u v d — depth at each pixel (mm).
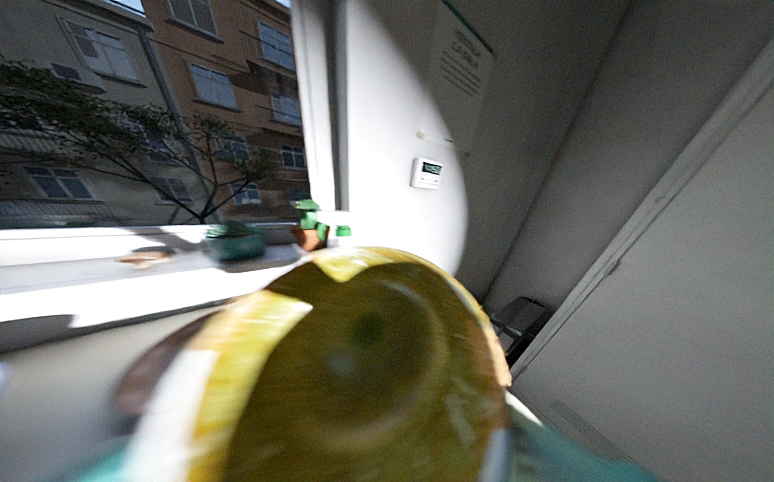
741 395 308
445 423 62
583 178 738
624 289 409
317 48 288
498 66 398
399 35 268
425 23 280
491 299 1202
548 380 576
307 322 108
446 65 328
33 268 220
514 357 908
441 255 633
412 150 371
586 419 502
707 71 495
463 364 74
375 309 119
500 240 895
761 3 430
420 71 309
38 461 121
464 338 79
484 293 1167
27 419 141
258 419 64
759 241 281
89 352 199
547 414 592
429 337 103
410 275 123
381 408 78
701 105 508
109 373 179
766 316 283
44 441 130
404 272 124
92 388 165
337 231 259
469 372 68
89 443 130
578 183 754
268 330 88
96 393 161
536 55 450
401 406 78
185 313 270
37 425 138
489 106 438
